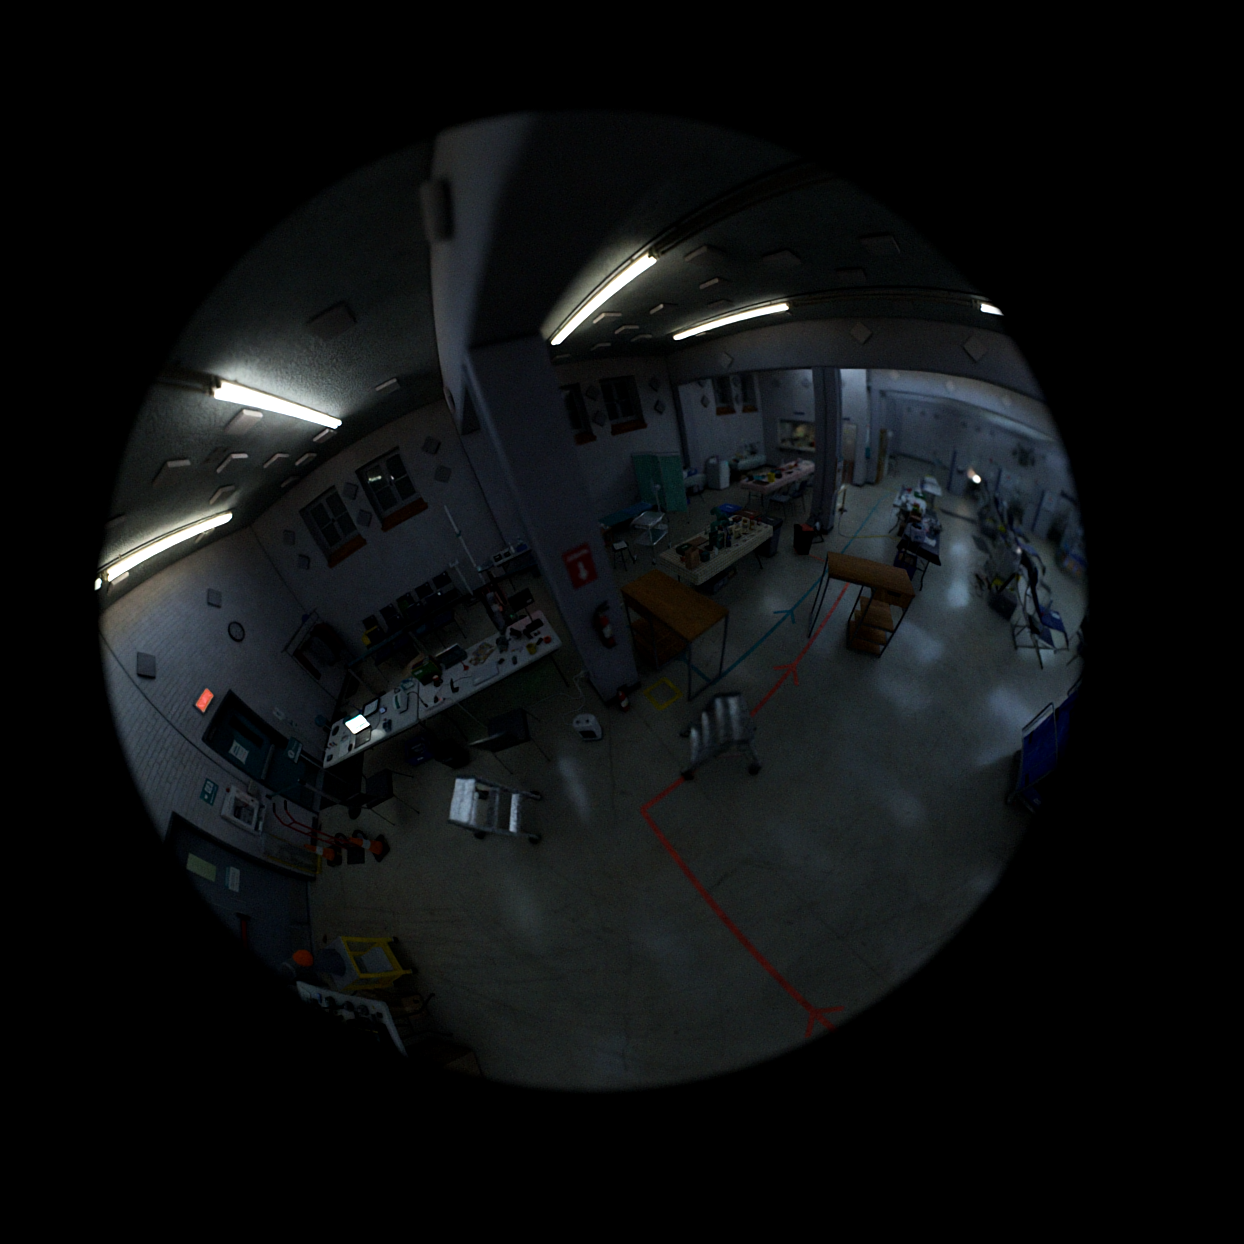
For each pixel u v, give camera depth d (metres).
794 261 0.707
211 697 1.029
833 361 2.179
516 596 2.796
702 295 1.811
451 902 1.262
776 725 2.057
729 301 1.908
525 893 1.374
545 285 0.593
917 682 1.558
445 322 1.011
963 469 2.982
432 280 0.778
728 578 3.957
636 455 5.956
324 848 1.348
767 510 5.190
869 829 0.933
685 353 4.532
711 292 1.710
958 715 0.992
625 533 6.242
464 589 5.669
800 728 1.930
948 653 1.485
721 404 6.738
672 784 1.970
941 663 1.483
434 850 1.711
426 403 3.551
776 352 2.912
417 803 2.169
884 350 1.333
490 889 1.403
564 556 1.777
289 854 0.974
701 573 3.076
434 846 1.748
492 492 4.851
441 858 1.642
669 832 1.637
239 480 1.228
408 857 1.615
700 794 1.823
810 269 0.770
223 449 0.664
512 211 0.189
